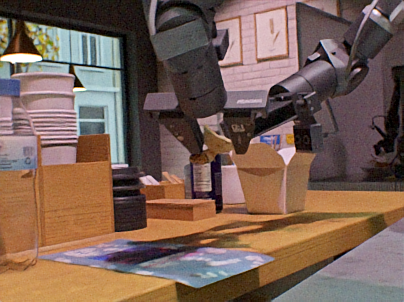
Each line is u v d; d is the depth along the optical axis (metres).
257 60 5.614
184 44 0.511
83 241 0.737
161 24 0.502
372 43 0.787
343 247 0.796
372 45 0.789
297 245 0.689
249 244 0.676
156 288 0.487
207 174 0.996
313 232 0.746
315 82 0.775
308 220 0.865
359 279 0.484
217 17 5.926
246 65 5.711
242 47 5.733
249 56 5.682
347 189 2.733
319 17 3.135
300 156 0.945
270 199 0.959
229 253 0.615
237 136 0.669
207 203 0.941
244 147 0.686
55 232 0.702
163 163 6.498
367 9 0.788
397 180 2.564
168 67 0.534
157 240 0.737
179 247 0.667
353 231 0.825
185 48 0.512
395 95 2.900
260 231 0.775
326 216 0.903
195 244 0.693
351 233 0.819
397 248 0.615
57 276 0.545
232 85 5.830
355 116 3.507
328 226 0.794
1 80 0.570
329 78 0.787
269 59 5.529
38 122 0.733
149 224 0.900
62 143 0.746
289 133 5.412
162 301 0.492
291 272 0.675
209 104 0.609
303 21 2.976
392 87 3.889
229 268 0.551
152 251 0.651
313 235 0.726
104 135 0.781
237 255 0.604
